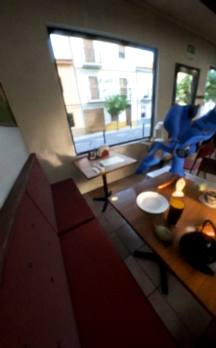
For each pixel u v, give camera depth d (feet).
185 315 2.183
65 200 4.317
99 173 3.909
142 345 1.233
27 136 4.602
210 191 2.066
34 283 1.126
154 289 2.686
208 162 3.567
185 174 3.806
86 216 3.452
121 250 3.735
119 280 1.914
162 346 1.201
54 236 2.576
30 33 3.398
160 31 5.456
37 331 0.837
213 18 5.426
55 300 1.326
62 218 3.487
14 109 4.041
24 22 3.217
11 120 3.449
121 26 4.561
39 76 4.009
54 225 3.018
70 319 1.411
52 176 5.802
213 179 6.584
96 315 1.540
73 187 5.125
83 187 7.004
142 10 4.655
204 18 5.433
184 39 6.346
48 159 5.389
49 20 3.473
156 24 5.211
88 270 2.122
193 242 1.198
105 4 3.973
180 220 1.828
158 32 5.429
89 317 1.527
